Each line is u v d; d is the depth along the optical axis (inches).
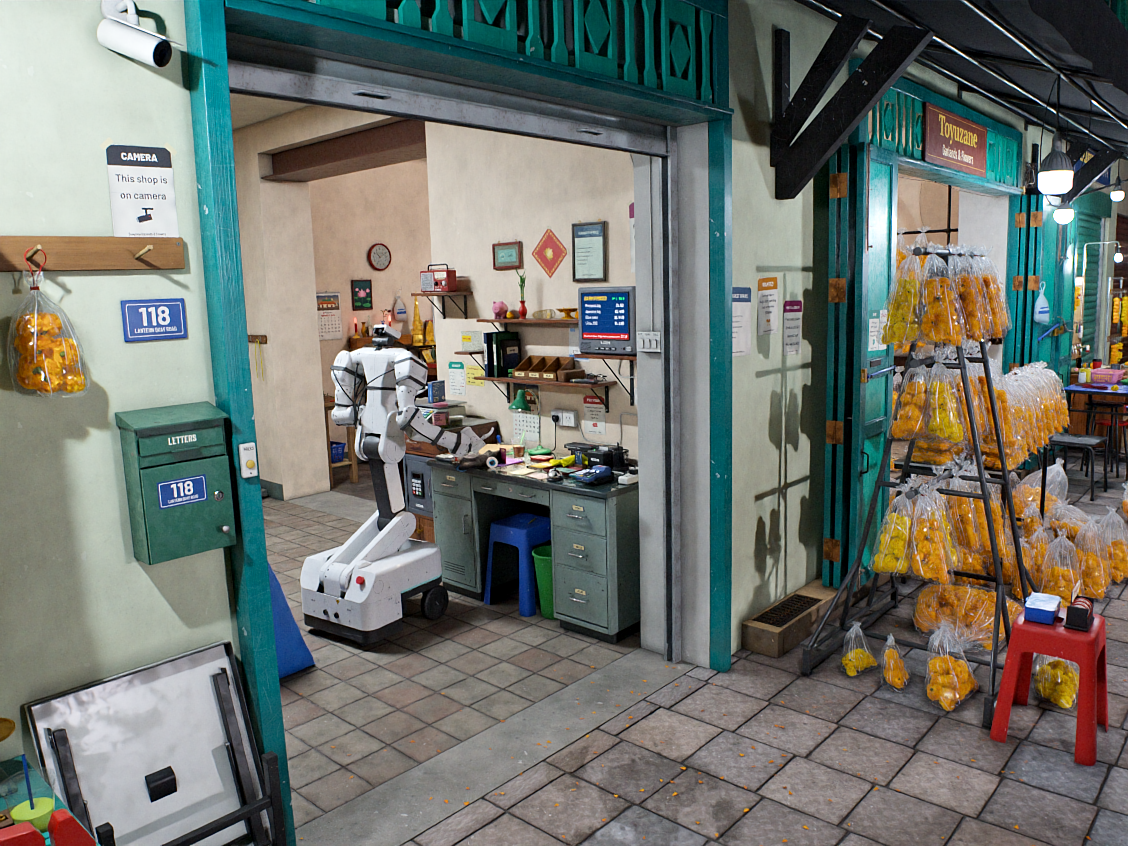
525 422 198.36
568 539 162.31
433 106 102.28
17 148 64.43
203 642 79.47
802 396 165.91
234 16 75.57
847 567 172.34
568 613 165.07
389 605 161.73
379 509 173.83
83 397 69.81
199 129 73.57
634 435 177.36
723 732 127.19
